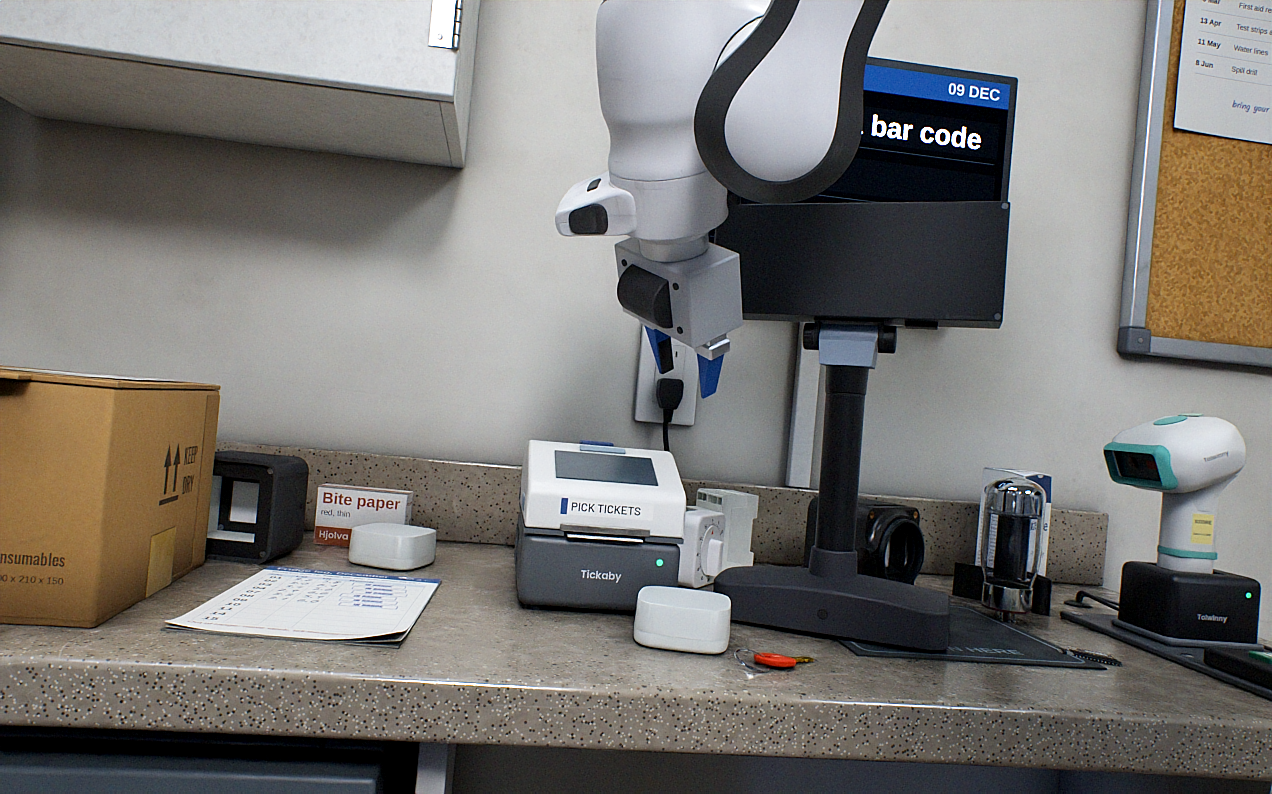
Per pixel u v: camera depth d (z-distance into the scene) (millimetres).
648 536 714
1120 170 1120
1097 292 1115
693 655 621
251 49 753
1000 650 707
